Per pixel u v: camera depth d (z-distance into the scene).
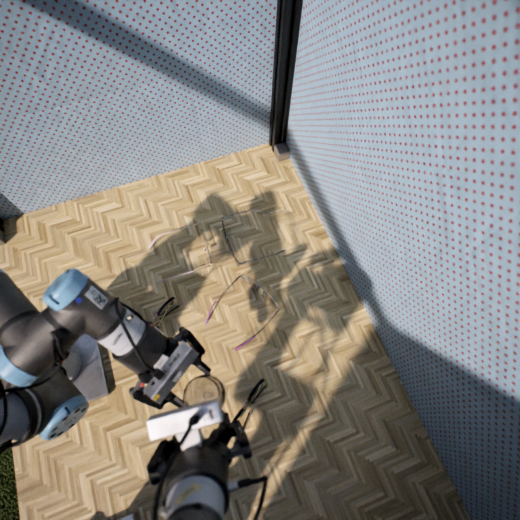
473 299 0.542
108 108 0.834
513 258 0.449
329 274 0.979
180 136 0.989
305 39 0.777
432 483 0.794
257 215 1.045
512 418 0.545
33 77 0.713
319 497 0.780
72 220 1.026
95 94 0.792
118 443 0.812
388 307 0.815
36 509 0.761
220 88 0.898
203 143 1.044
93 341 0.881
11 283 0.543
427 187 0.558
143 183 1.079
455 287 0.572
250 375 0.874
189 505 0.366
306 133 0.937
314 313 0.937
